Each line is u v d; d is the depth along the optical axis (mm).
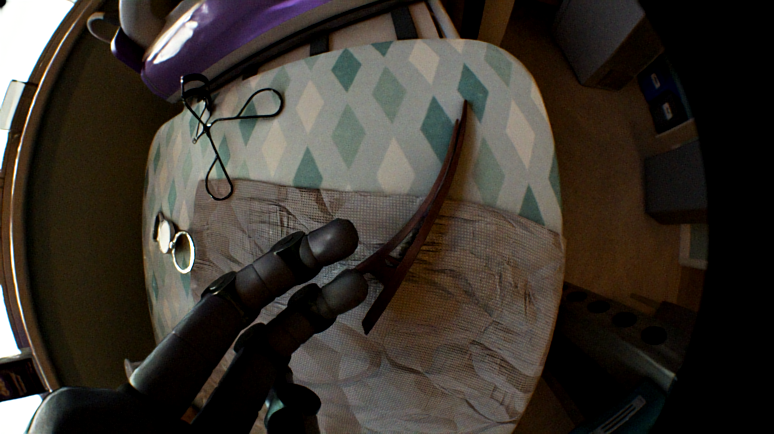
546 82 591
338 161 108
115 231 241
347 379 103
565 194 610
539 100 65
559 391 207
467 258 83
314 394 65
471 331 81
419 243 81
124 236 256
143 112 263
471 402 76
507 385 67
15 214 72
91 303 188
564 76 520
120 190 247
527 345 66
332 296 72
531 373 61
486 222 80
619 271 404
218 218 137
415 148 94
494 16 410
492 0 339
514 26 606
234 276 67
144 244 191
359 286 72
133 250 272
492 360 74
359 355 101
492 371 73
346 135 106
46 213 128
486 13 416
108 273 225
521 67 67
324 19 122
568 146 581
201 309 55
